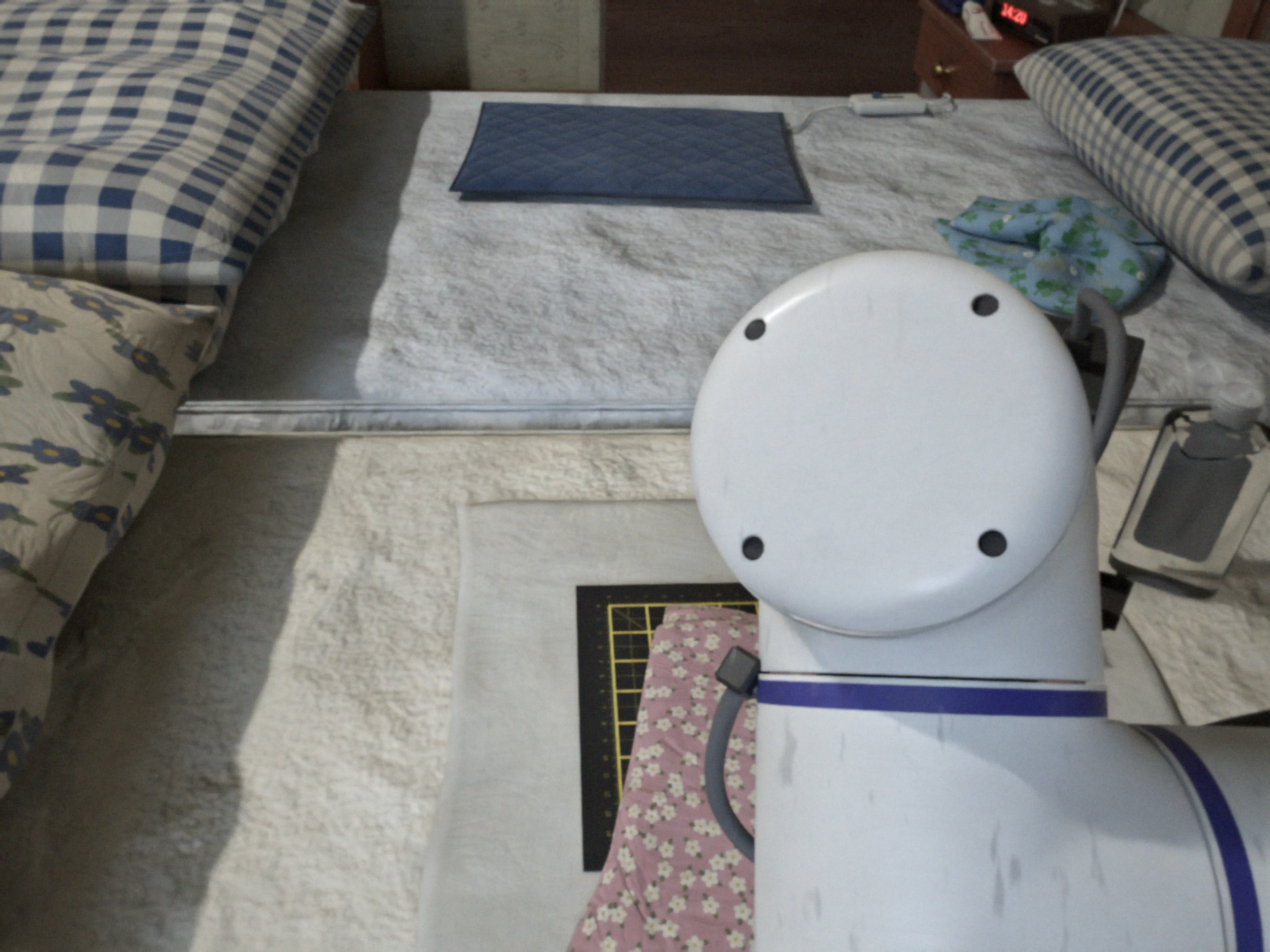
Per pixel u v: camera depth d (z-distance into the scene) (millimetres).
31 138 978
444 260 1158
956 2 1938
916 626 247
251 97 1091
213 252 877
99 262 857
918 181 1383
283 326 1029
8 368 642
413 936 539
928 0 2049
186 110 1022
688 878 532
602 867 563
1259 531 821
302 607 721
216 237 889
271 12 1345
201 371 959
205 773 611
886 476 250
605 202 1296
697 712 616
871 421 254
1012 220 1183
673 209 1286
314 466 852
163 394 714
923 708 267
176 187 897
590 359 998
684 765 585
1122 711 665
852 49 2661
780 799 290
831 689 280
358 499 820
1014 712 266
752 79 2691
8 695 508
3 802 592
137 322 738
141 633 696
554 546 772
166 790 601
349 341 1009
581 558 763
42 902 545
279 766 618
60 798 595
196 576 742
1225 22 1693
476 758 619
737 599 730
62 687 658
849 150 1466
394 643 697
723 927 513
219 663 677
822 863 274
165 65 1106
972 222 1230
